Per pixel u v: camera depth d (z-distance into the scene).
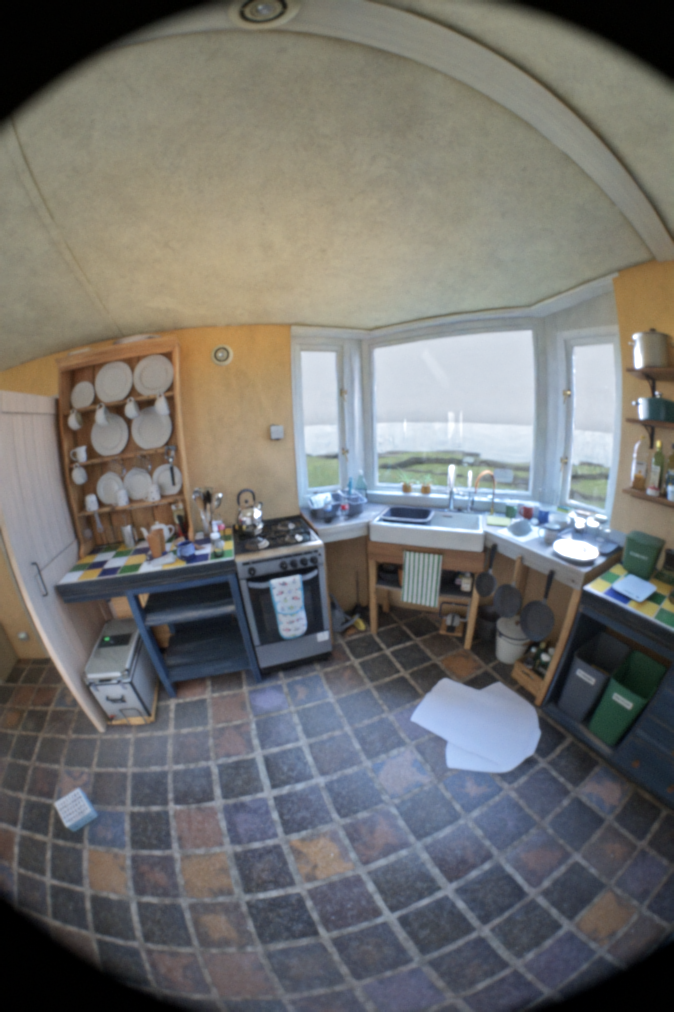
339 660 2.051
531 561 1.496
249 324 1.777
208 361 1.750
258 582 1.649
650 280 0.876
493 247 1.091
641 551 1.143
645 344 0.930
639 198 0.442
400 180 0.705
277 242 1.019
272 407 2.007
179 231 0.778
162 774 1.029
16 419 0.871
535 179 0.591
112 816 0.678
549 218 0.795
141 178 0.438
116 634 1.536
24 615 1.447
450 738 1.362
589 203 0.621
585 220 0.733
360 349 2.267
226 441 1.937
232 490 2.034
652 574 1.154
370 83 0.275
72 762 0.862
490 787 1.036
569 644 1.244
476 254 1.168
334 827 0.908
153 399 1.603
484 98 0.284
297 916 0.461
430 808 0.980
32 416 1.020
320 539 1.961
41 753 0.796
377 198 0.805
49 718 1.065
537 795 0.923
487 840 0.767
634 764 0.753
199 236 0.849
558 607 1.884
